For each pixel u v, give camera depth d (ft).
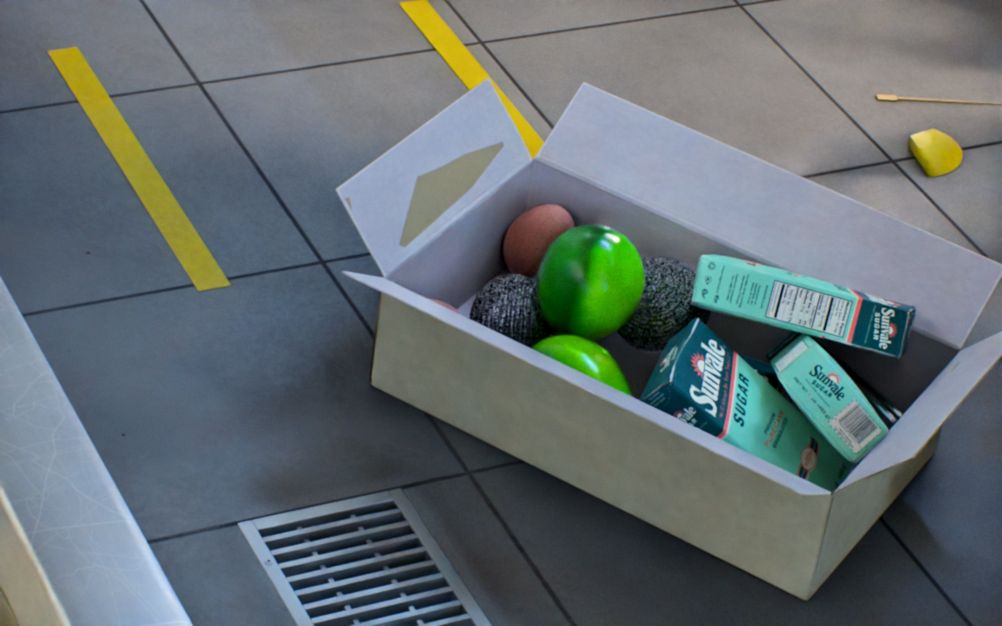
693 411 7.315
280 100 8.904
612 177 8.094
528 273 8.125
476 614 7.113
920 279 7.787
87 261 8.097
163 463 7.429
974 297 7.735
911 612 7.330
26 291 7.948
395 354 7.697
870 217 7.898
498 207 8.085
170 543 7.183
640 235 8.086
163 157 8.567
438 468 7.555
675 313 7.784
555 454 7.547
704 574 7.347
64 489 3.117
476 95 8.057
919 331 7.719
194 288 8.058
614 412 7.369
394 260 7.651
